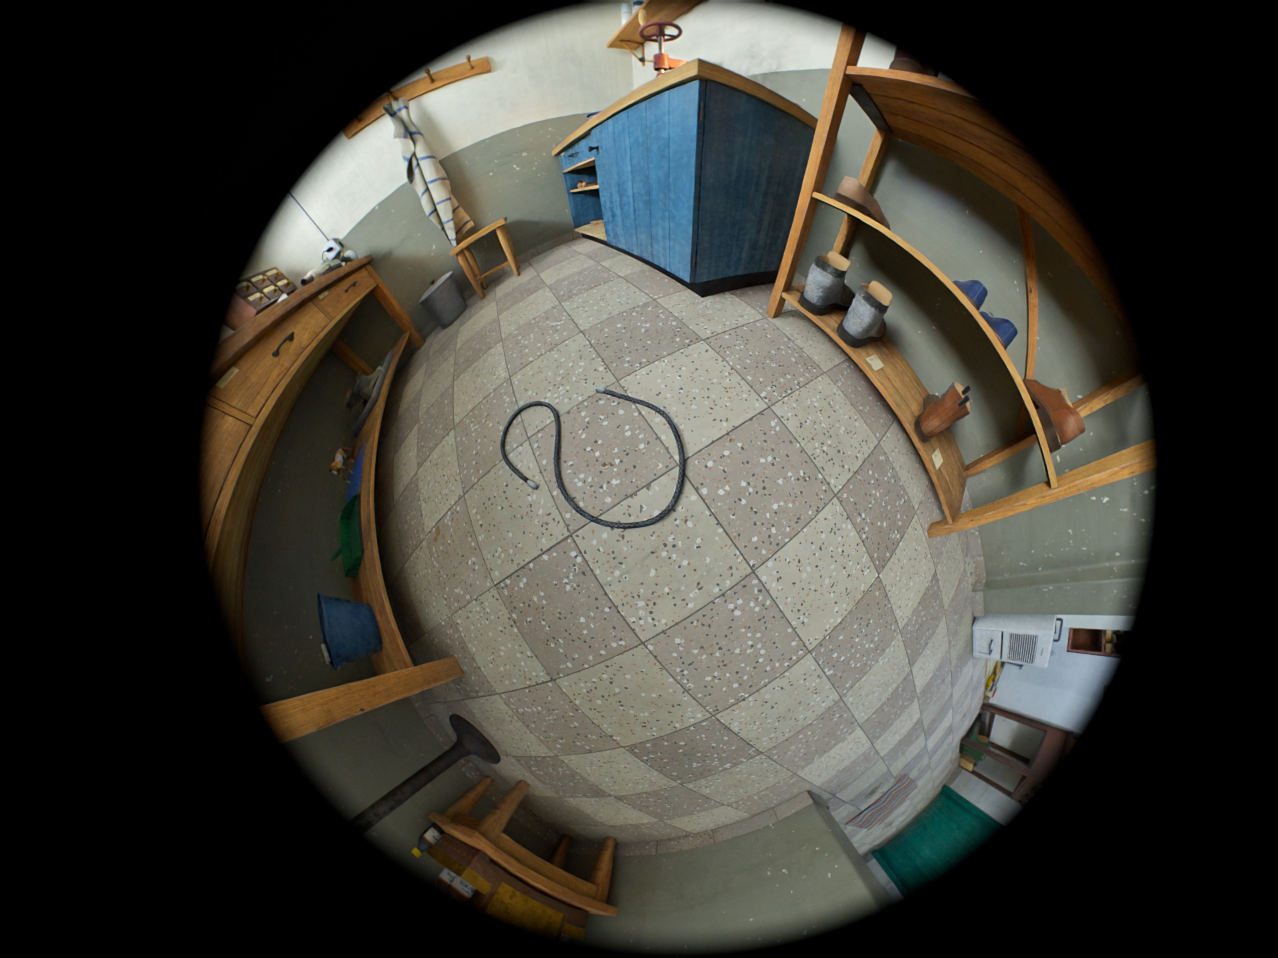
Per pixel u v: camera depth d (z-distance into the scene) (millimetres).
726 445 526
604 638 408
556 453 505
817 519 481
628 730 328
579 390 567
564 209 703
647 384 570
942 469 393
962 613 334
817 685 358
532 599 424
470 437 534
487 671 343
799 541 468
